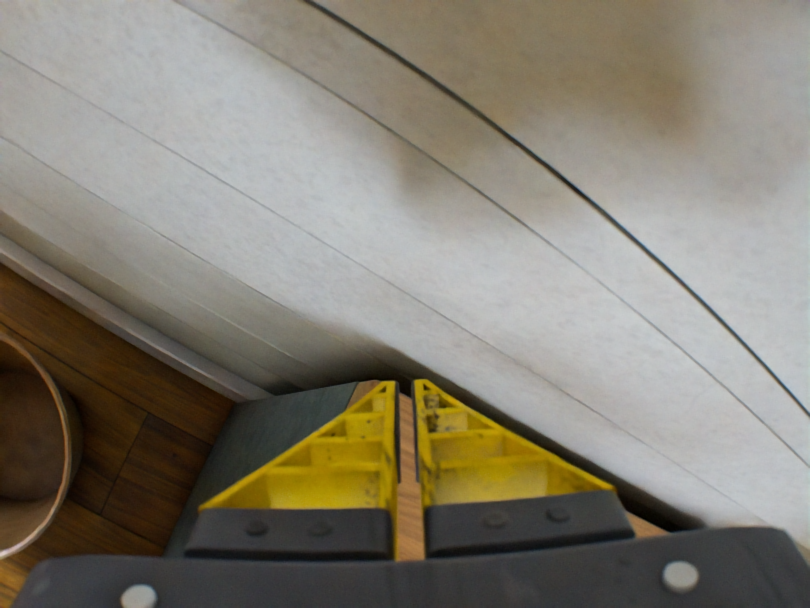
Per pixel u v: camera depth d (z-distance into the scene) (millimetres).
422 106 142
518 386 309
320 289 299
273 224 248
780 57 81
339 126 163
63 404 500
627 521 92
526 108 127
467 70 124
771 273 135
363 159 174
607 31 97
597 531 90
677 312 176
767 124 96
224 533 94
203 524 97
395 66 132
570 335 225
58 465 702
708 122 104
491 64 119
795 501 291
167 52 158
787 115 91
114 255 428
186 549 91
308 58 141
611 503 97
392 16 117
